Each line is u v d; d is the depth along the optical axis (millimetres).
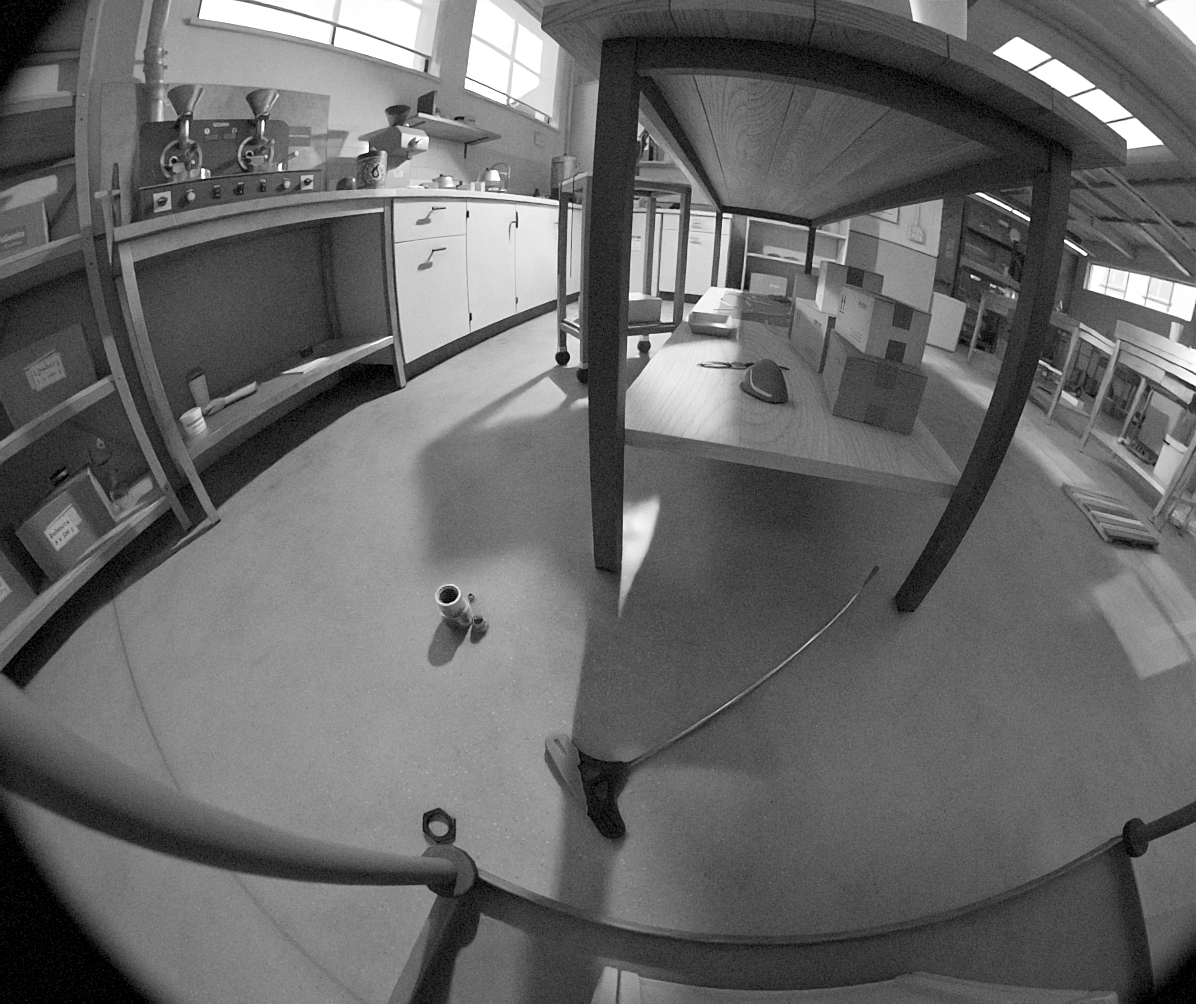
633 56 293
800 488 997
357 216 1134
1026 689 386
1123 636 368
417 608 590
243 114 463
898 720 423
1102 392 1203
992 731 345
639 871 263
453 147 1802
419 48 1121
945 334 3344
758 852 280
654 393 742
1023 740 302
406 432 1150
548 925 138
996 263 5534
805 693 499
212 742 199
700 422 646
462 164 1962
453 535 771
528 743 416
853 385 673
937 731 384
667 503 923
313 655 435
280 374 989
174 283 514
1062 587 579
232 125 377
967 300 4214
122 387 293
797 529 854
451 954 89
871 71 238
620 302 475
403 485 903
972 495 468
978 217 5071
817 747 412
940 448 628
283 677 372
